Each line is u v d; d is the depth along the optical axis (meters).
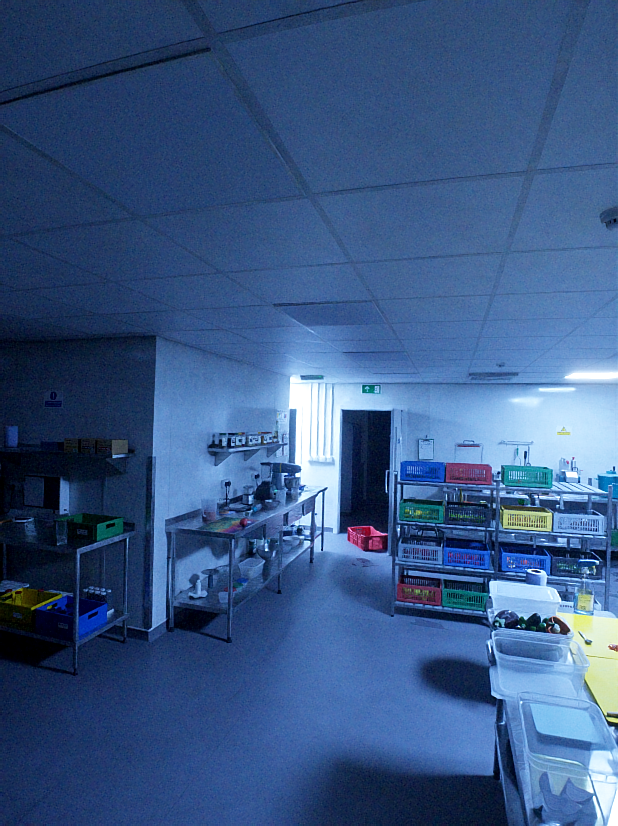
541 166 1.171
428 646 3.787
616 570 5.894
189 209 1.466
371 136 1.075
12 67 0.862
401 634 4.002
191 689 3.080
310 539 6.042
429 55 0.823
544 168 1.179
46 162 1.206
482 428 7.085
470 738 2.640
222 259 1.946
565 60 0.815
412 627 4.147
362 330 3.363
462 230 1.587
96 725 2.660
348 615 4.386
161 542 3.883
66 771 2.282
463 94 0.921
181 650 3.613
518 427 6.939
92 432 3.928
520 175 1.216
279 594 4.885
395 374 6.189
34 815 1.998
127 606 3.708
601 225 1.497
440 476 4.313
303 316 2.940
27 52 0.825
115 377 3.876
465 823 2.040
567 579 3.957
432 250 1.781
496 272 2.009
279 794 2.200
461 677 3.311
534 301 2.448
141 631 3.736
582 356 4.237
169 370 3.955
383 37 0.786
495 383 7.047
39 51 0.823
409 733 2.682
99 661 3.389
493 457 7.028
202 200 1.405
